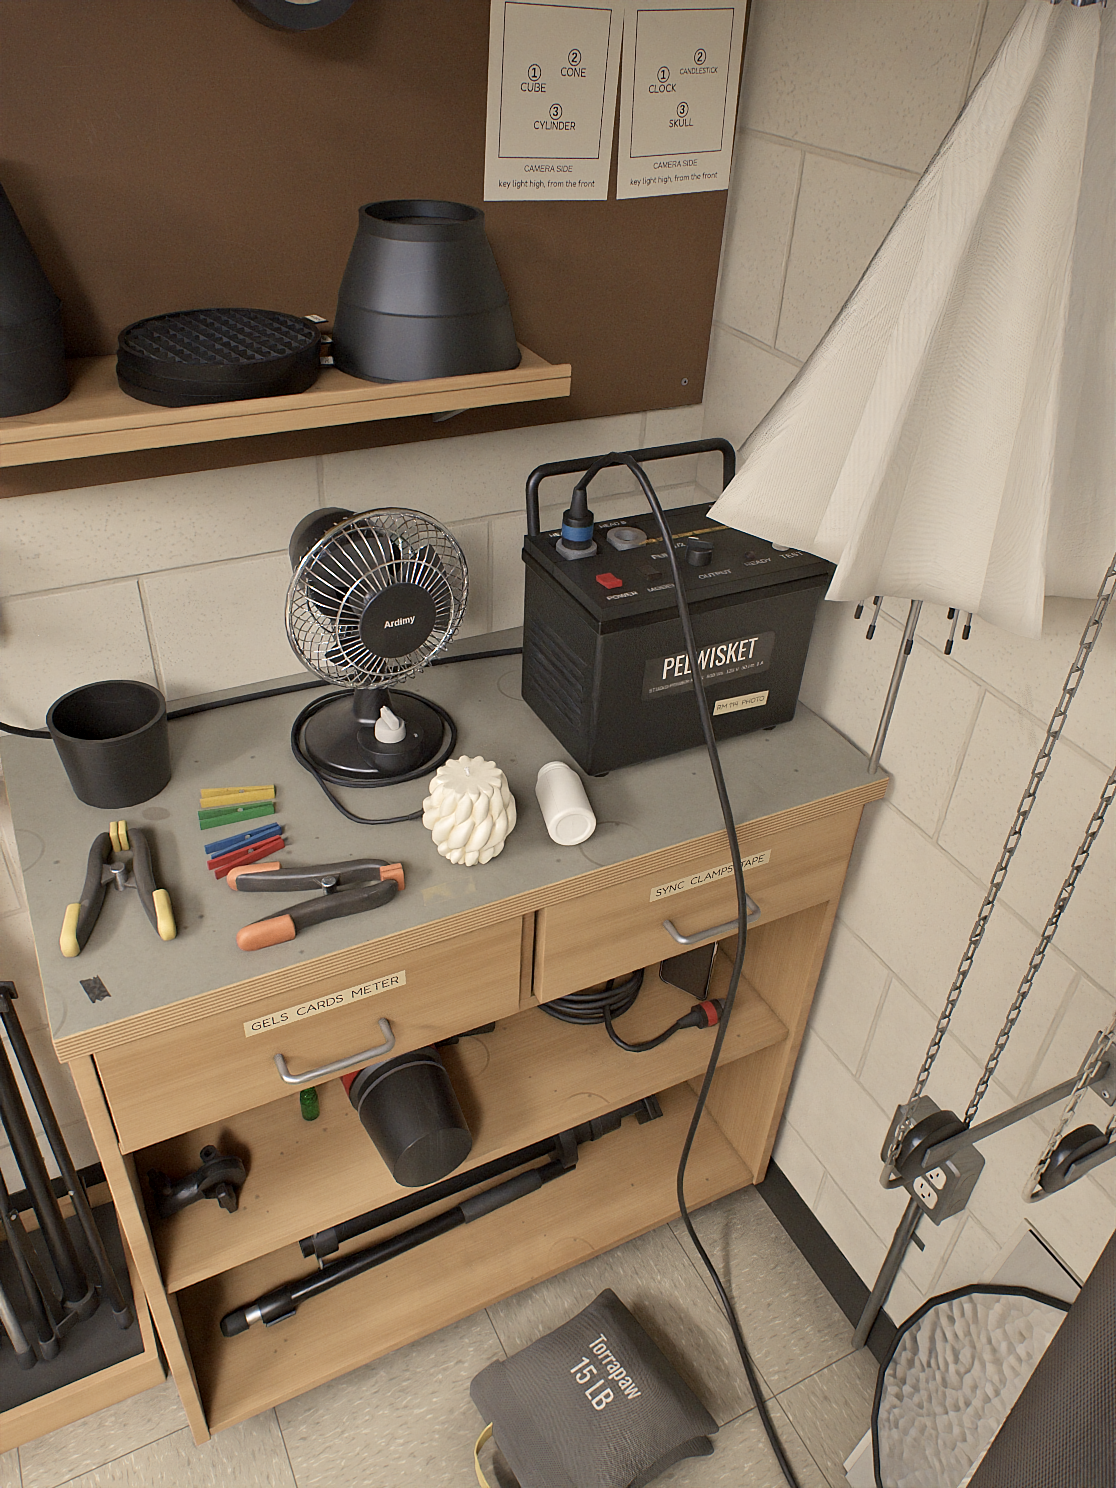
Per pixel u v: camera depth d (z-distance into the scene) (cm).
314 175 102.6
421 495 128.2
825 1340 158.0
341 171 103.4
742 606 113.5
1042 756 70.3
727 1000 125.6
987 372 72.6
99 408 91.9
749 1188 176.7
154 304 102.4
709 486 142.7
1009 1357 121.6
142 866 102.0
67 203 95.0
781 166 116.8
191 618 123.6
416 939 101.5
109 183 95.6
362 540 103.5
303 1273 153.3
